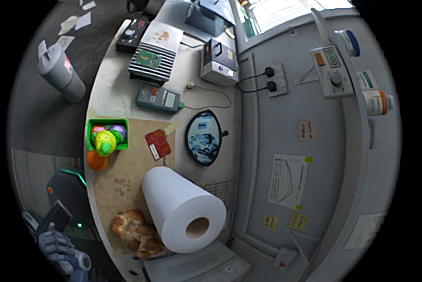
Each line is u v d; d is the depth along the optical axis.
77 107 0.649
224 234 0.514
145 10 0.569
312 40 0.248
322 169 0.265
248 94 0.567
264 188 0.455
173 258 0.319
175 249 0.137
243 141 0.582
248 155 0.550
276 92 0.423
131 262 0.243
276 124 0.439
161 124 0.363
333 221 0.144
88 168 0.230
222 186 0.501
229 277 0.223
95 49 0.669
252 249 0.404
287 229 0.314
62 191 0.385
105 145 0.187
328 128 0.257
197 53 0.442
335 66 0.109
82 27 0.462
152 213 0.178
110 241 0.224
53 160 0.470
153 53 0.279
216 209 0.183
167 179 0.241
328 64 0.122
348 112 0.150
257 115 0.504
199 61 0.447
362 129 0.075
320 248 0.129
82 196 0.493
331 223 0.155
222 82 0.470
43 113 0.382
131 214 0.264
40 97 0.323
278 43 0.395
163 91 0.340
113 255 0.210
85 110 0.702
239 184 0.575
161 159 0.360
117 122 0.262
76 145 0.650
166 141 0.369
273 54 0.429
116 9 0.659
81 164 0.668
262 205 0.446
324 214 0.212
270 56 0.445
